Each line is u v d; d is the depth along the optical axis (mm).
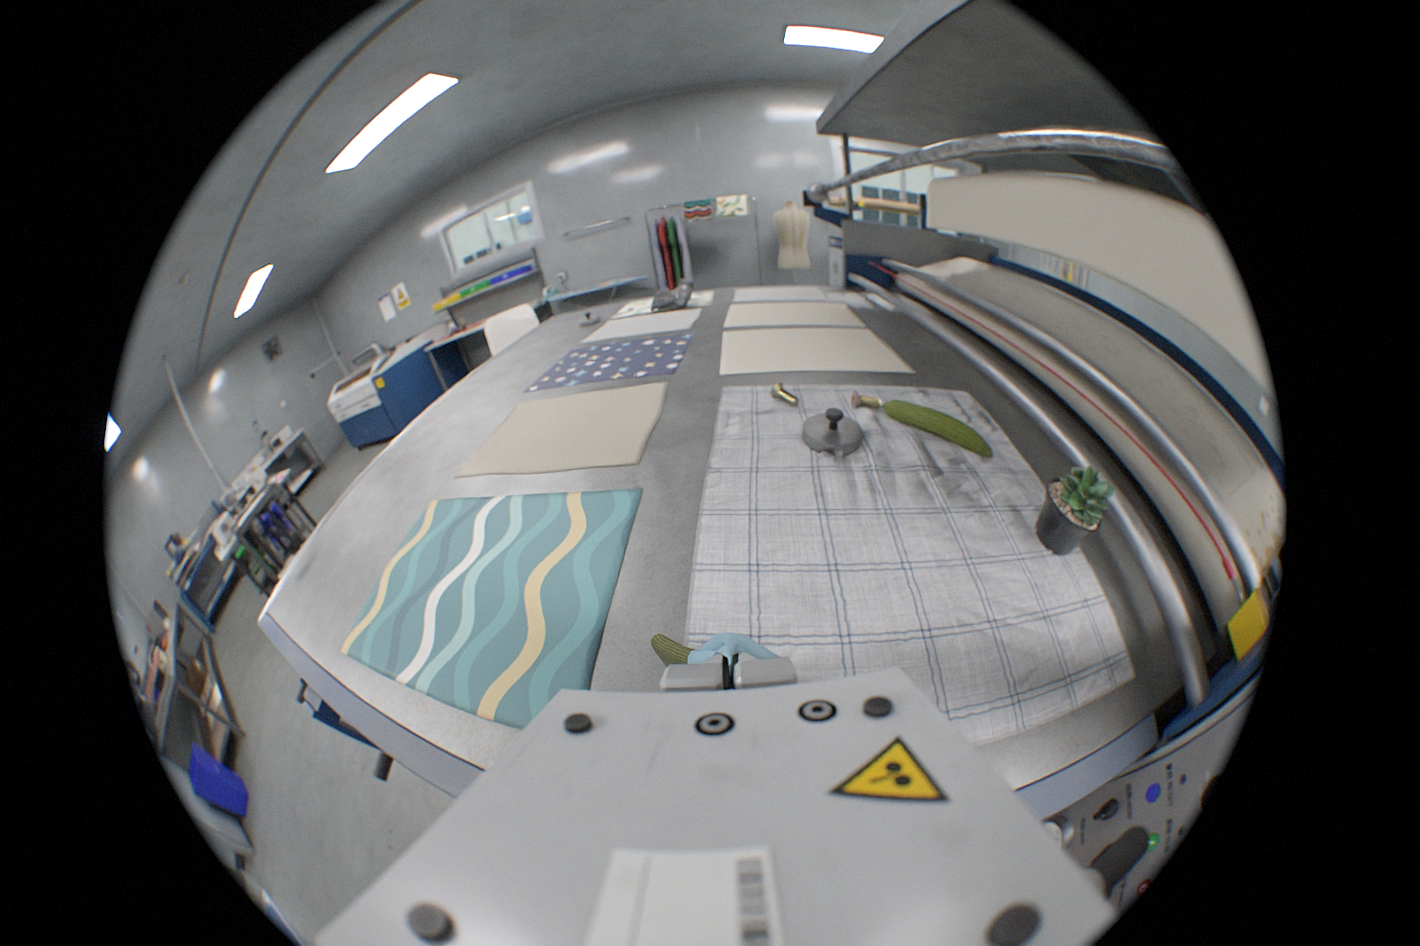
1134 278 194
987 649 230
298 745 791
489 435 666
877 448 443
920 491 383
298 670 271
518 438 625
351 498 608
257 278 1069
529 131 1966
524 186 2460
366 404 3001
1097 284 1150
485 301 3430
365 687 266
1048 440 421
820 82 1476
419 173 1758
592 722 64
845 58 979
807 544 354
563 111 1758
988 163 731
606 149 2223
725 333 911
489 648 307
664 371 749
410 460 671
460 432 716
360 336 3667
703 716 65
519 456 573
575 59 949
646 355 853
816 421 484
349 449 3854
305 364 3245
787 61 1181
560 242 2951
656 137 2132
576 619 325
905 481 400
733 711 66
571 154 2243
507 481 523
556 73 1068
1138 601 184
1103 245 240
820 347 764
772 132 1994
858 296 1209
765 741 54
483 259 3085
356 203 1495
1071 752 130
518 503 474
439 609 348
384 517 515
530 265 3044
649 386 697
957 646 242
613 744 57
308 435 3560
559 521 433
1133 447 280
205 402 1320
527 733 59
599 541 398
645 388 693
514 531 431
